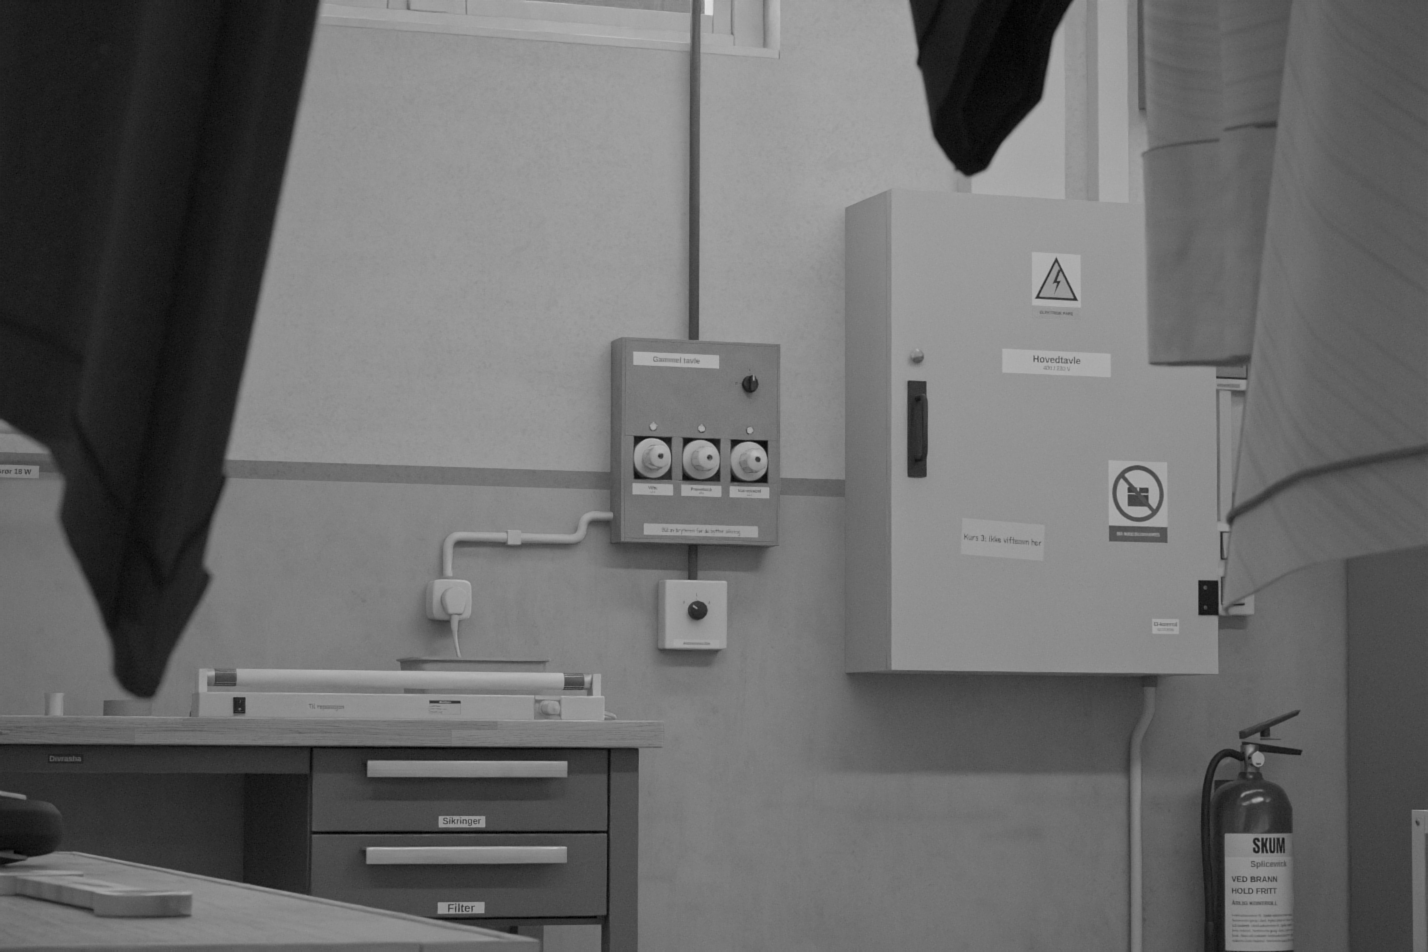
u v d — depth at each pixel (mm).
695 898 5646
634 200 5709
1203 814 5846
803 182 5812
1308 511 738
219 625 5422
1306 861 6024
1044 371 5698
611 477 5648
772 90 5807
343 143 5552
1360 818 6002
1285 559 748
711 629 5651
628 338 5621
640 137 5721
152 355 386
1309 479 738
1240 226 800
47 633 5332
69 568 5351
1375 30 720
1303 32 761
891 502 5589
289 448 5482
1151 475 5748
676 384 5642
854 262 5782
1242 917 5804
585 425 5649
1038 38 629
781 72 5815
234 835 5403
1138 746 5908
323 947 853
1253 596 5991
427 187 5593
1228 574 785
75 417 400
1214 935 5825
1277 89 790
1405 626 5878
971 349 5658
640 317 5696
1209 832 5846
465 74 5629
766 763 5706
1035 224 5715
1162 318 846
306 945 852
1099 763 5907
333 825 4884
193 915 1012
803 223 5806
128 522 394
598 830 5015
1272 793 5837
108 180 405
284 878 5031
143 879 1300
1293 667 6046
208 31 370
